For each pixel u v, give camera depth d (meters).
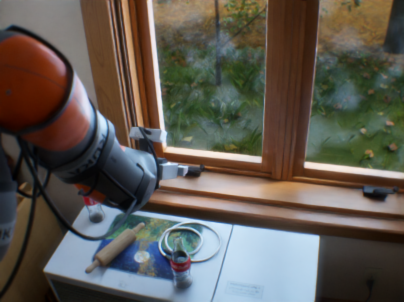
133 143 1.409
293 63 1.213
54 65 0.481
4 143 1.567
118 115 1.324
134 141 1.415
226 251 1.210
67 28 1.199
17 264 0.515
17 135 0.480
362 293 1.566
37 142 0.532
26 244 0.523
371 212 1.322
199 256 1.180
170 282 1.108
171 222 1.295
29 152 0.530
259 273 1.120
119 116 1.325
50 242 1.436
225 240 1.226
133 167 0.786
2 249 0.531
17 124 0.481
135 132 0.992
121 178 0.762
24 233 1.287
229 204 1.419
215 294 1.071
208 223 1.287
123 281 1.115
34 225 1.340
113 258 1.167
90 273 1.139
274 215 1.365
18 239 1.256
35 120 0.478
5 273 1.190
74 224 1.302
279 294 1.059
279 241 1.211
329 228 1.384
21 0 1.175
